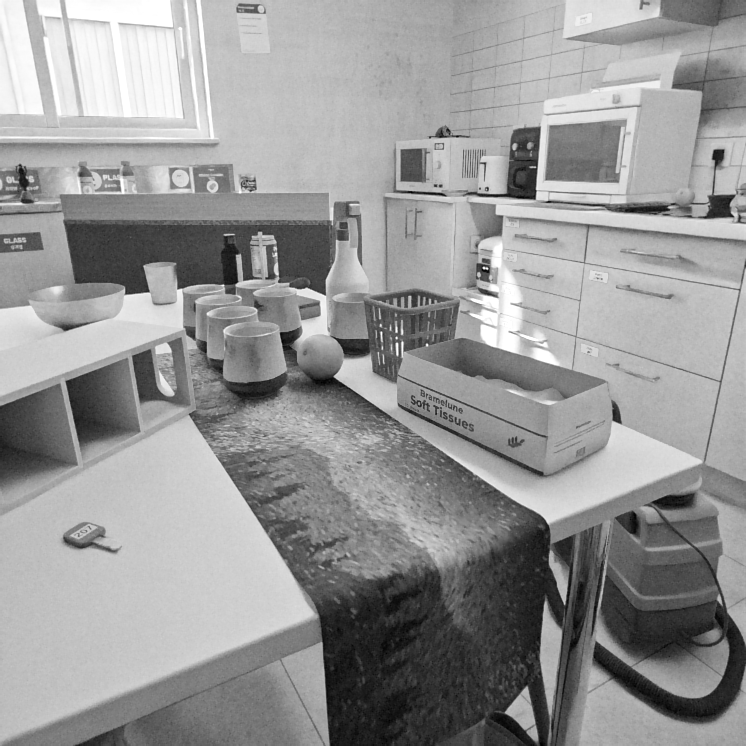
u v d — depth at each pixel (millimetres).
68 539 485
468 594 473
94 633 394
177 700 369
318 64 3053
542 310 2339
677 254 1799
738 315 1671
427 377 688
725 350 1722
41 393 582
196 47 2818
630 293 1970
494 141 3090
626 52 2447
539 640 542
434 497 545
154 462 618
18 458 612
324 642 411
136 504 543
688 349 1823
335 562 459
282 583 438
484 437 629
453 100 3461
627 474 582
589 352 2167
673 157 2158
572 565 681
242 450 640
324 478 581
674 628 1259
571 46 2678
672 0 1977
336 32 3049
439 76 3409
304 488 563
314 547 477
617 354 2060
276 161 3096
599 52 2558
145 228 1867
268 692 1215
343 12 3037
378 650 440
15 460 608
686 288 1793
